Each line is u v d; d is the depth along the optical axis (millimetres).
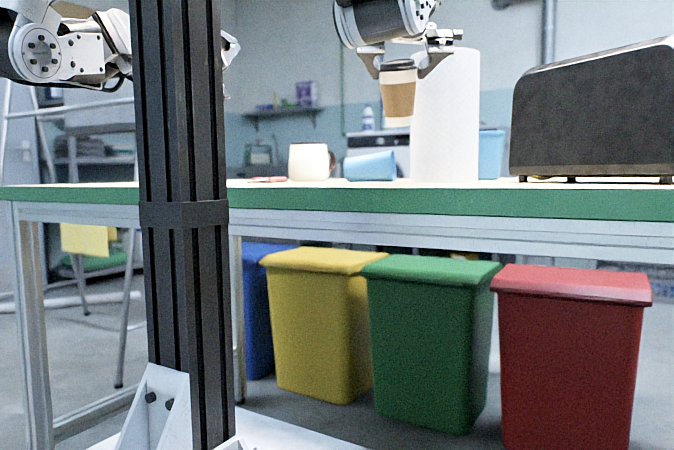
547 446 1439
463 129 881
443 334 1558
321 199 701
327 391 1827
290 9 5145
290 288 1851
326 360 1809
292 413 1755
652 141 606
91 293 3588
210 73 499
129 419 494
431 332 1578
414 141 919
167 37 454
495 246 594
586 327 1343
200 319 496
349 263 1748
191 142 481
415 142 916
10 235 1159
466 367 1547
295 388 1909
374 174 1012
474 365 1592
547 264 3440
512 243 583
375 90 4739
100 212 993
